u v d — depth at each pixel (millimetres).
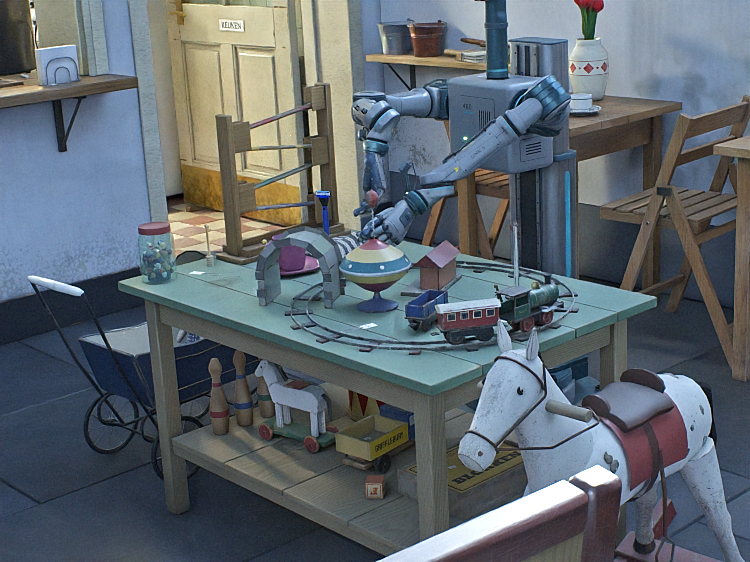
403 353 2581
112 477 3581
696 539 3063
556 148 3637
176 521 3295
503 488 2824
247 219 6425
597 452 2289
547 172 3649
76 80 4631
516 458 2903
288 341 2709
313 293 3008
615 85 4851
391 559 607
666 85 4682
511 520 641
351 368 2570
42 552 3171
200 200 6693
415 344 2613
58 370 4436
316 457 3103
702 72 4558
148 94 4965
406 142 5775
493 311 2568
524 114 3084
